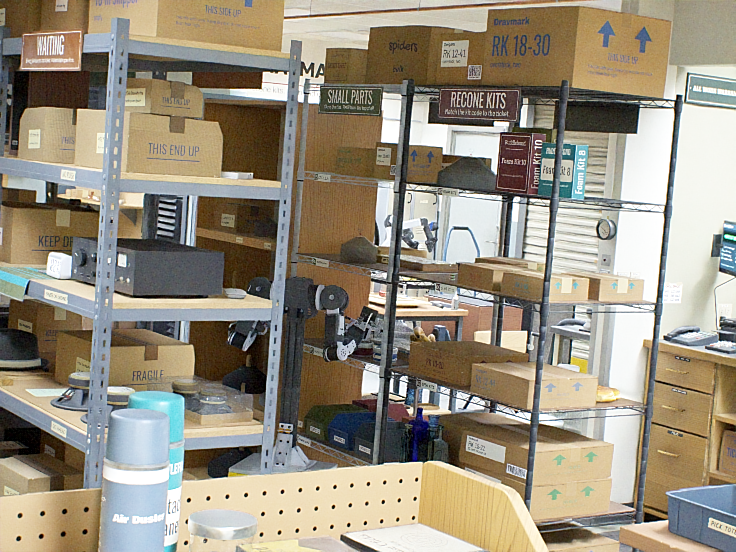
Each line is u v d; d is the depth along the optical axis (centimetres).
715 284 721.8
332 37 1259.1
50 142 428.9
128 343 449.7
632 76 492.9
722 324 706.5
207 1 393.9
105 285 383.7
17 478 440.7
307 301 554.0
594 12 478.1
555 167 472.9
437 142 1362.2
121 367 443.5
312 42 1299.0
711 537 346.1
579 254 1190.1
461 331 870.9
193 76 466.4
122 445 138.4
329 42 1309.6
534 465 488.4
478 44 526.6
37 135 433.3
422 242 1349.0
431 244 1133.3
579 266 1188.6
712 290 721.1
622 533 359.5
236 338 558.4
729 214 721.5
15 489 441.9
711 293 720.9
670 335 692.6
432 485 179.1
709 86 699.8
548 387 489.4
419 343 546.2
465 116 512.5
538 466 489.6
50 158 429.5
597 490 507.8
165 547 150.6
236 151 690.9
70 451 491.0
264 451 419.6
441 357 532.5
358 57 592.9
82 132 413.0
